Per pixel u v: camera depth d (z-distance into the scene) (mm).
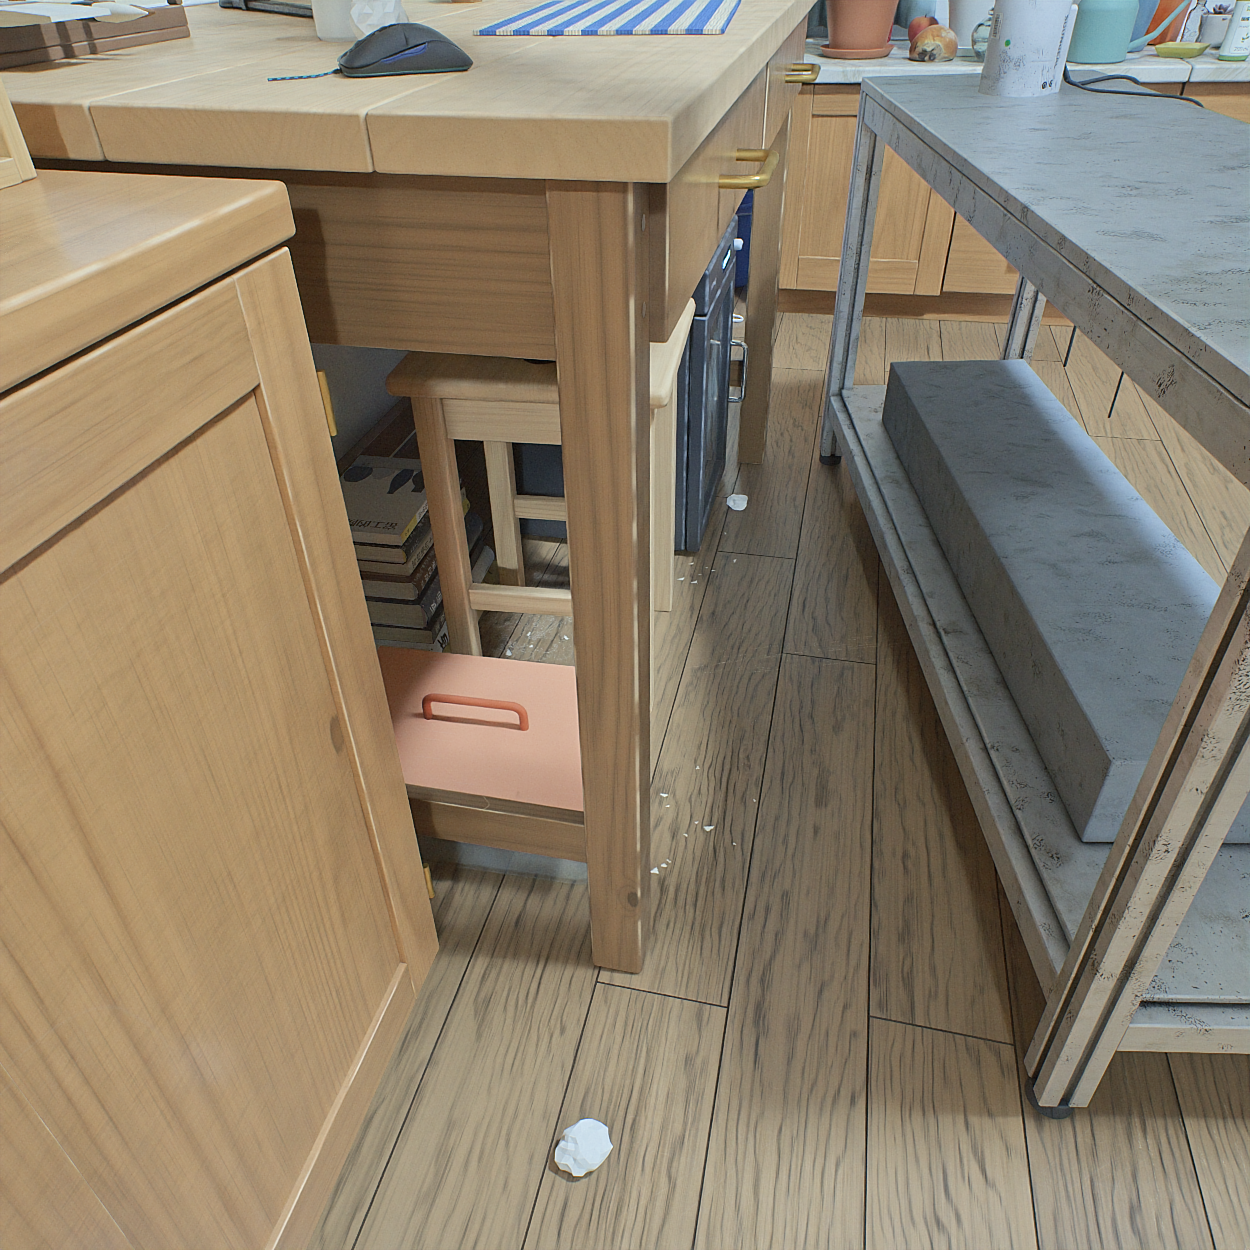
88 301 386
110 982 459
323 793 642
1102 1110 828
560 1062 868
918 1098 837
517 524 1395
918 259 2294
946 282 2305
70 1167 440
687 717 1236
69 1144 446
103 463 406
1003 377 1472
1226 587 544
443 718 1063
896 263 2303
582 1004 913
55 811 411
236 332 483
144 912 476
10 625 377
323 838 649
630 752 762
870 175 1499
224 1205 585
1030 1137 810
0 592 370
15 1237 413
